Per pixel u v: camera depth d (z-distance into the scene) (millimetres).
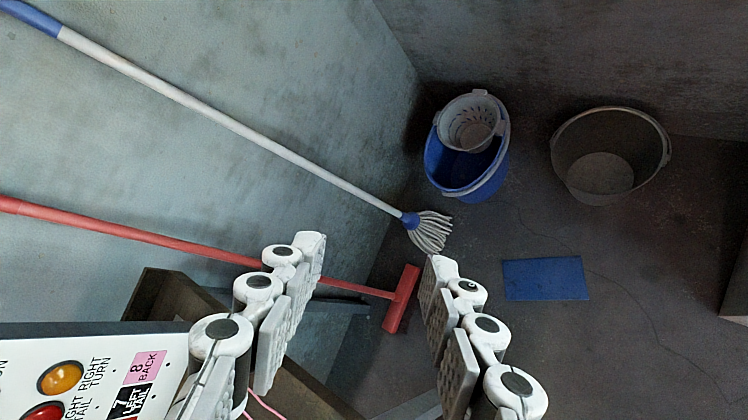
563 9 841
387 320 1337
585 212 1196
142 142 690
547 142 1323
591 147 1204
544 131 1340
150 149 705
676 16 750
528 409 78
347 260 1387
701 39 779
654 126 963
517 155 1368
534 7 869
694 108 988
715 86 887
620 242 1123
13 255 586
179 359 657
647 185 1129
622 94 1047
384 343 1431
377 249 1551
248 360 86
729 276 979
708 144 1081
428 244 1337
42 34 541
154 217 749
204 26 721
